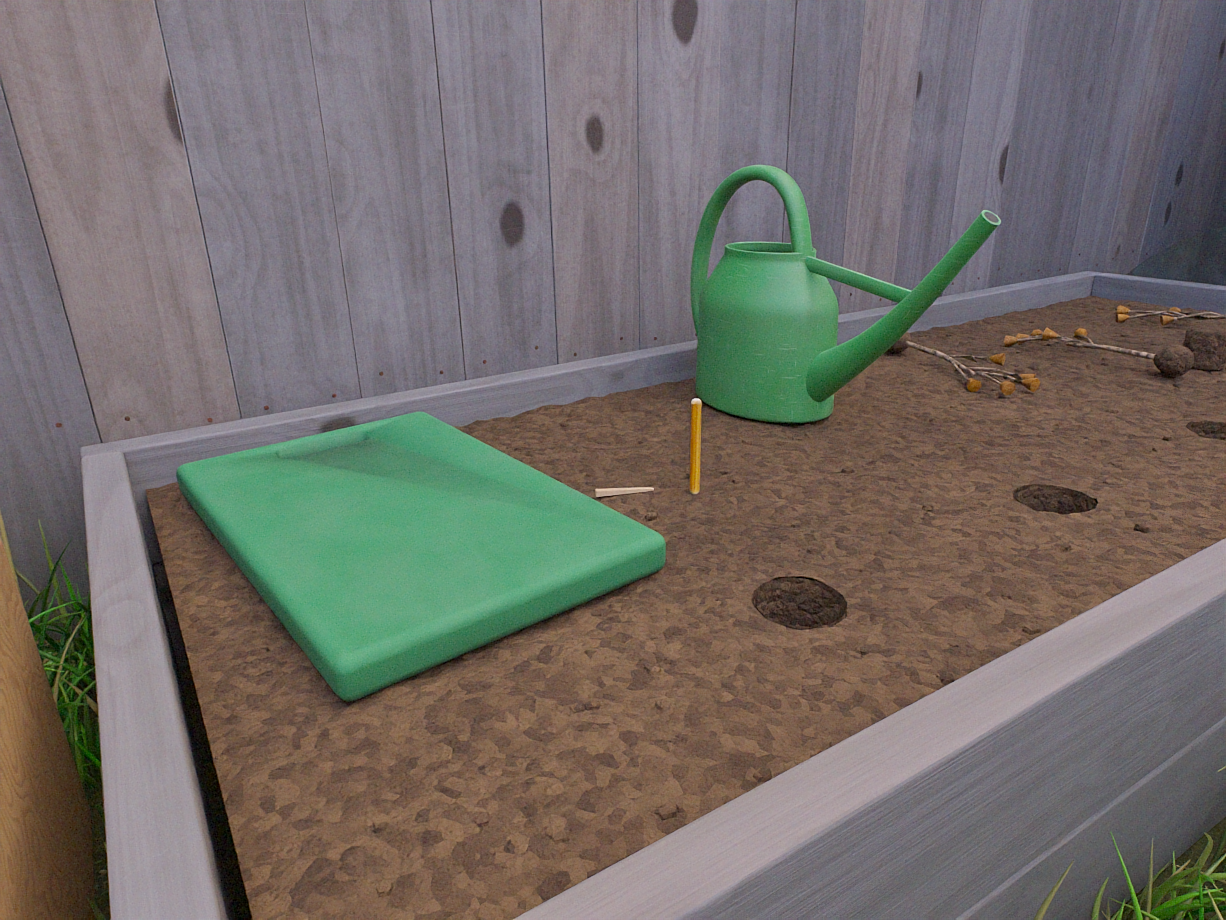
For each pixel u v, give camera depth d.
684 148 1.210
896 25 1.357
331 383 1.037
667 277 1.264
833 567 0.689
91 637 0.910
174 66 0.852
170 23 0.840
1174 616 0.524
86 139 0.832
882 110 1.399
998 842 0.477
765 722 0.502
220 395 0.972
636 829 0.427
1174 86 1.845
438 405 1.029
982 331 1.471
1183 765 0.617
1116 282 1.712
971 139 1.541
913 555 0.710
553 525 0.682
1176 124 1.895
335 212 0.980
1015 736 0.446
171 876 0.353
